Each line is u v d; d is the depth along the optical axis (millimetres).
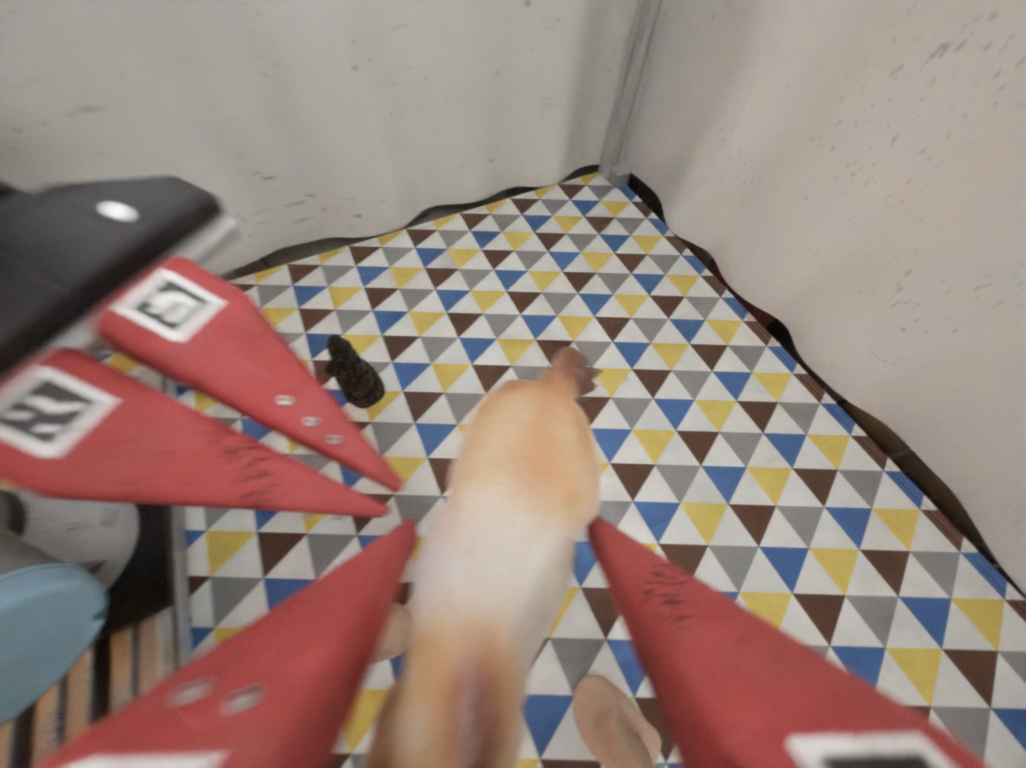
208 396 120
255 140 486
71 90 379
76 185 109
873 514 435
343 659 68
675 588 83
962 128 333
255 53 414
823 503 440
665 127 630
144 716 53
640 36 532
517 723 92
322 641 68
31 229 100
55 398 95
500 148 631
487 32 486
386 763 91
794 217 472
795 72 425
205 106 441
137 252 112
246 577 397
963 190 343
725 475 454
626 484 448
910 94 345
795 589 398
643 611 79
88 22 355
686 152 593
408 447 466
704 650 65
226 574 398
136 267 115
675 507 436
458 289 588
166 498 101
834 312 479
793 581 401
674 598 80
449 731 85
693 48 535
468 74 514
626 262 620
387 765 90
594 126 678
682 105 585
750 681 58
